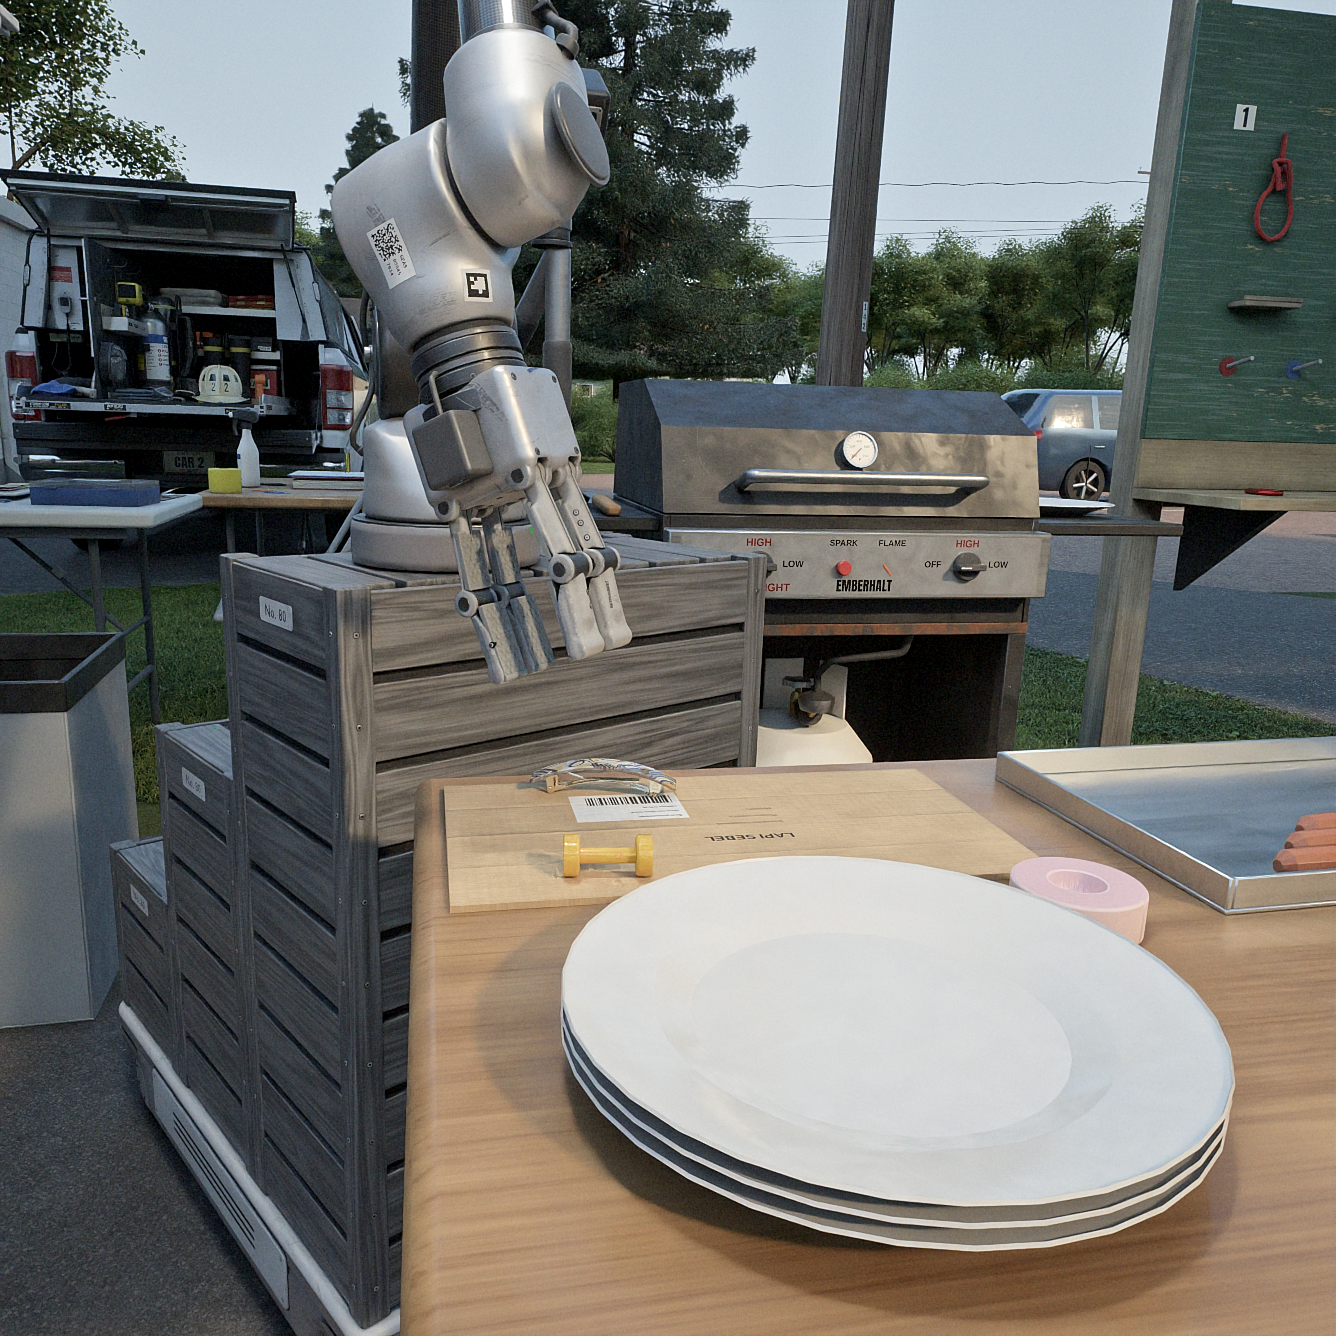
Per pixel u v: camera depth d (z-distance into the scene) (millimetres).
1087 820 719
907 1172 336
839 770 838
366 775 903
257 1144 1177
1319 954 561
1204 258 2465
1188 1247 354
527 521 1024
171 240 6376
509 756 999
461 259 581
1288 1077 451
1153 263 2494
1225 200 2444
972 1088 402
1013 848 679
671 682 1119
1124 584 2634
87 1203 1390
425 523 978
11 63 25578
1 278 13313
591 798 746
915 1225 333
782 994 464
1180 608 6579
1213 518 2503
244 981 1147
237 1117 1226
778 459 1755
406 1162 398
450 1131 400
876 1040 431
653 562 1113
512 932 556
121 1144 1502
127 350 6197
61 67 27736
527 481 581
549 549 584
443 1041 457
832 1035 434
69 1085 1629
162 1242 1329
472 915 574
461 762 965
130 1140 1511
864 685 2369
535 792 754
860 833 696
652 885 528
